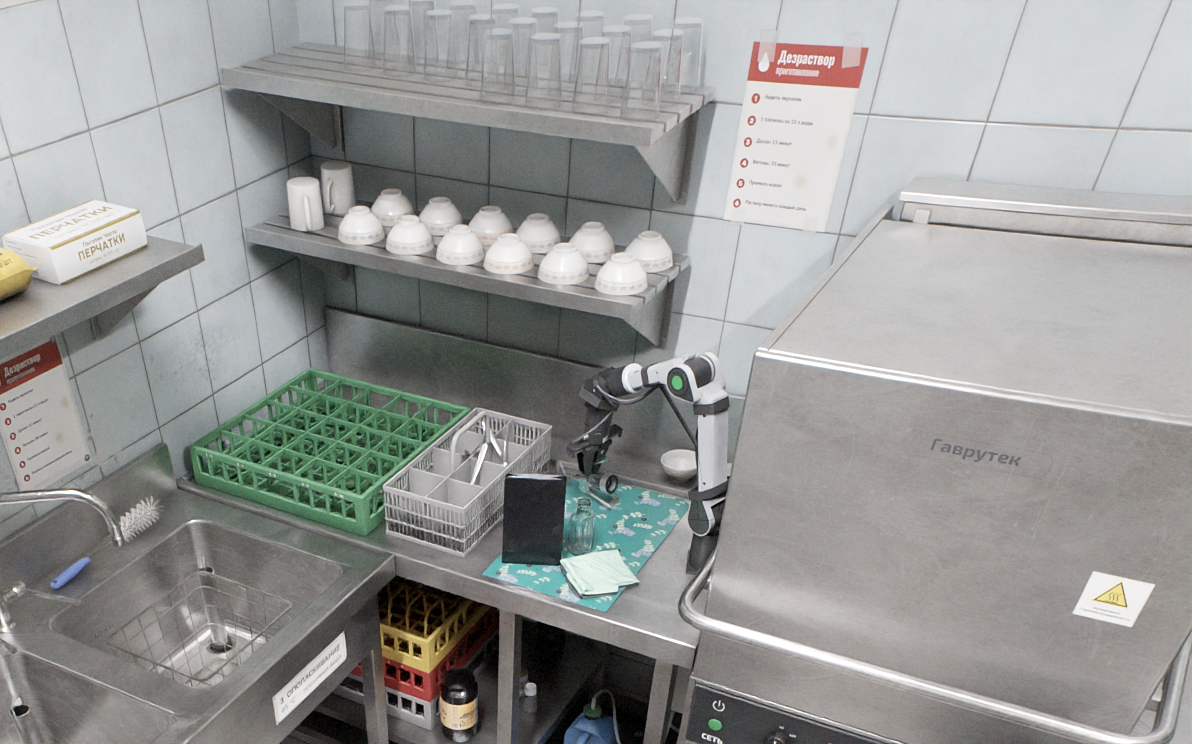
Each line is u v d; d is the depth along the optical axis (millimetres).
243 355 2756
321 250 2495
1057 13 1902
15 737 2313
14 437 2236
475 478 2542
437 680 2832
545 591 2314
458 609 2787
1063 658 1744
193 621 2693
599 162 2393
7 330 1843
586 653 3121
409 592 3164
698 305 2460
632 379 2276
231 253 2607
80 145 2166
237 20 2411
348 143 2674
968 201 2009
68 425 2344
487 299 2720
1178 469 1515
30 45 2020
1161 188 1963
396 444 2693
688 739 2241
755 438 1778
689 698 2178
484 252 2420
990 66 1979
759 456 1793
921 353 1669
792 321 1777
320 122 2611
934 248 1967
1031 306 1769
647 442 2697
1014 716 1762
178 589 2606
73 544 2438
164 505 2615
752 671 2057
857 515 1769
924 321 1750
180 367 2579
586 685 3085
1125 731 1768
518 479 2273
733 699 2117
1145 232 1921
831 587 1868
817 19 2060
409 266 2400
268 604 2625
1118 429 1520
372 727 2749
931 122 2062
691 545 2345
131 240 2088
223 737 2099
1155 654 1673
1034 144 2009
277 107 2475
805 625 1939
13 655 2212
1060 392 1557
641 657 3149
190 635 2700
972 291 1824
